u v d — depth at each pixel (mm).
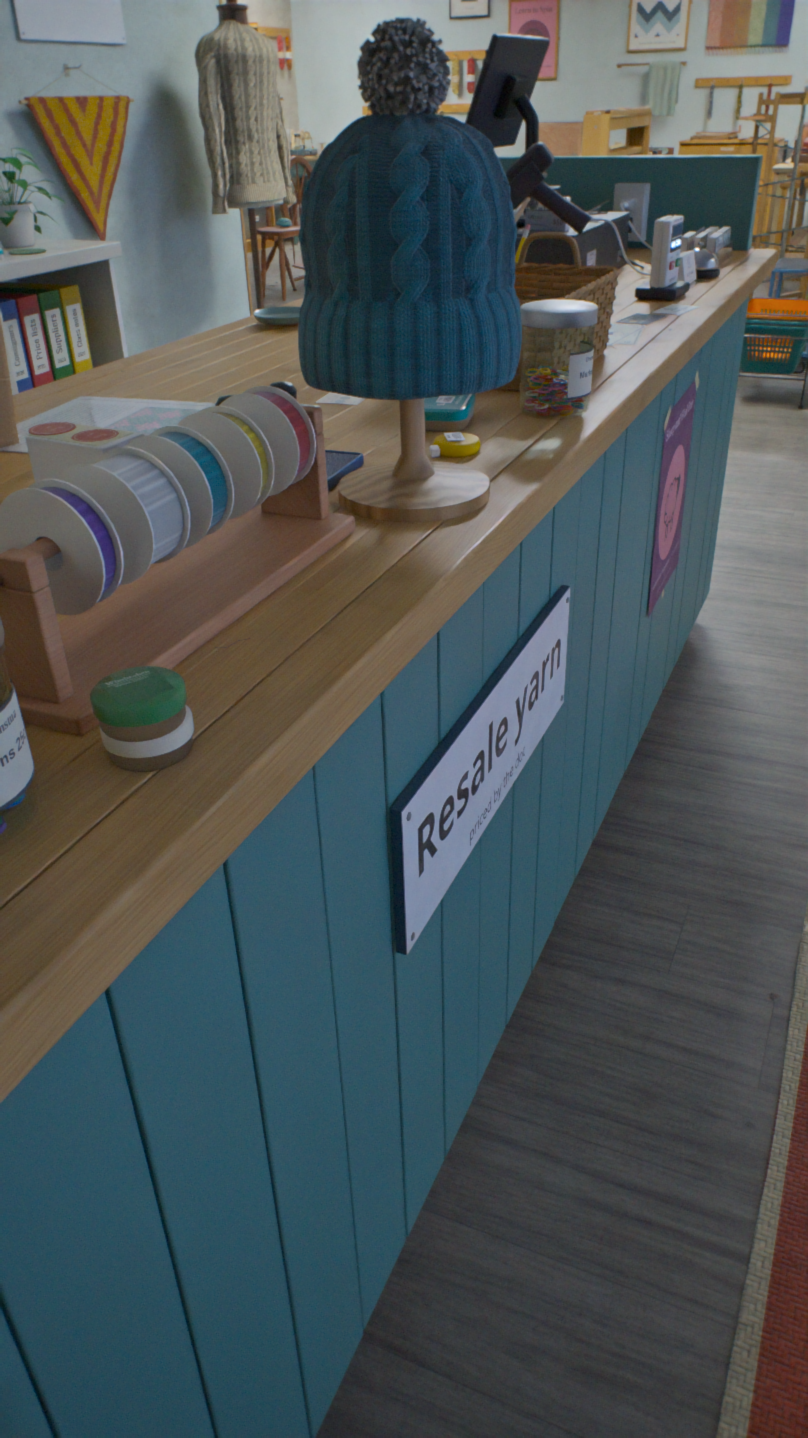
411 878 957
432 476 937
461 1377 1167
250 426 752
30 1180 537
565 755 1529
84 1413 630
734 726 2344
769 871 1907
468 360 816
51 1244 565
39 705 611
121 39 3388
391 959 990
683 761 2227
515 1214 1335
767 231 9444
